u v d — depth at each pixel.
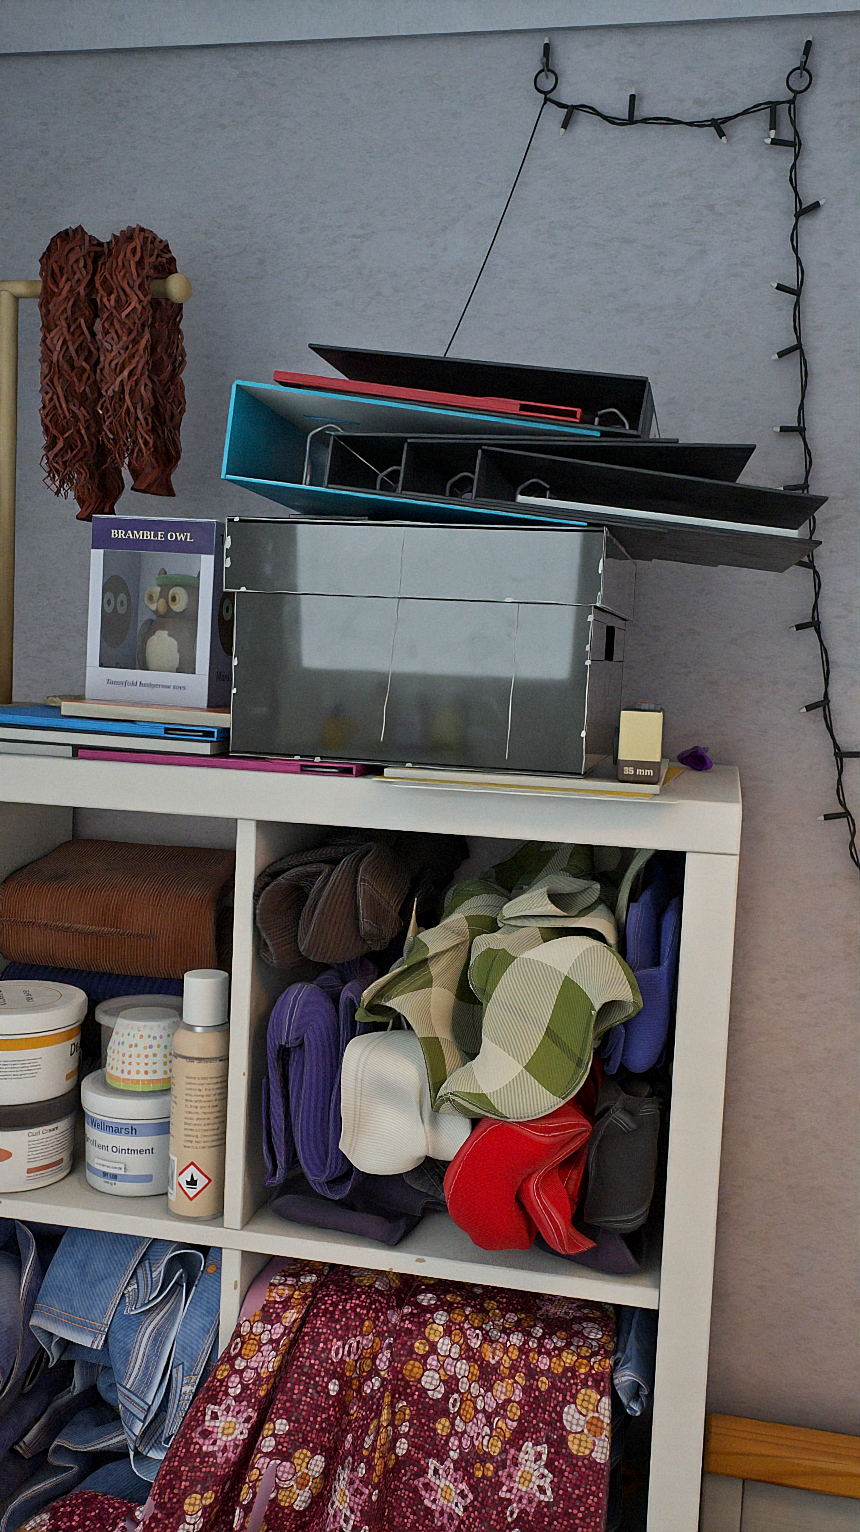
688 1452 1.027
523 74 1.378
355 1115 1.019
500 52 1.381
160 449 1.282
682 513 1.228
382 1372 1.106
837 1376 1.407
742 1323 1.424
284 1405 1.077
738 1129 1.410
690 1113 1.008
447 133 1.398
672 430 1.372
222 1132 1.113
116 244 1.209
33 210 1.498
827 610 1.354
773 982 1.391
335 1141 1.067
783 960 1.388
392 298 1.422
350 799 1.044
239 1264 1.099
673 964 1.026
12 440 1.287
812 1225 1.401
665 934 1.048
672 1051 1.356
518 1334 1.107
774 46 1.326
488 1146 0.984
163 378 1.275
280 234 1.442
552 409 1.005
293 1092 1.075
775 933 1.387
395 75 1.405
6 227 1.506
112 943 1.290
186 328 1.471
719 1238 1.422
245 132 1.442
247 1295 1.113
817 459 1.345
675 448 1.007
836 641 1.354
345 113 1.418
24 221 1.501
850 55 1.313
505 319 1.399
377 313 1.427
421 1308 1.112
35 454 1.519
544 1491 1.057
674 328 1.365
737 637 1.374
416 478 1.086
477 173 1.394
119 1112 1.139
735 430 1.360
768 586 1.364
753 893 1.389
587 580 1.010
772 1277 1.414
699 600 1.379
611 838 1.005
